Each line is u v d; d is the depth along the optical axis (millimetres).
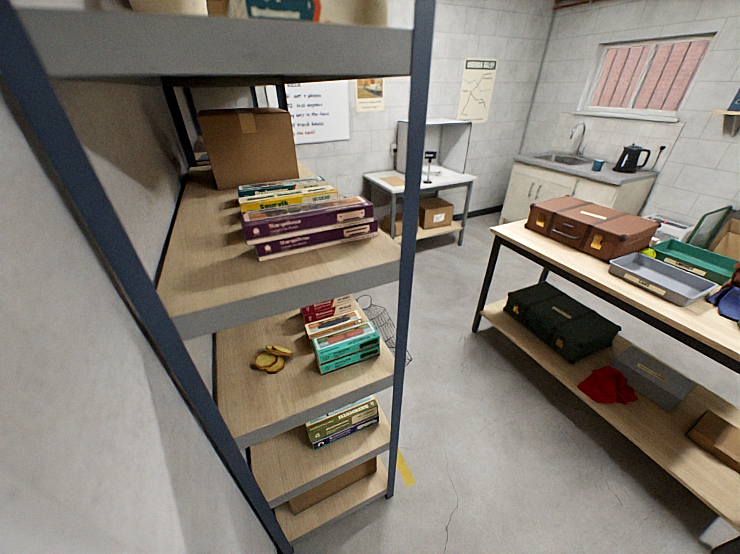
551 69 3269
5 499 180
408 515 1262
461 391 1778
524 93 3450
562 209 1586
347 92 2617
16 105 306
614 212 1546
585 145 3071
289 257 624
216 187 1072
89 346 327
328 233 649
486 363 1955
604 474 1384
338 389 781
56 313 289
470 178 2907
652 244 1519
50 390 257
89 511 263
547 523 1231
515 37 3049
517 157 3265
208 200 948
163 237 721
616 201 2562
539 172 3113
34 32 268
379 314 2330
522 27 3026
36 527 195
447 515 1261
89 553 233
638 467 1406
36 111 292
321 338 831
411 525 1233
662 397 1424
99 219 359
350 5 430
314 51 370
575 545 1168
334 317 965
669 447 1276
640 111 2720
